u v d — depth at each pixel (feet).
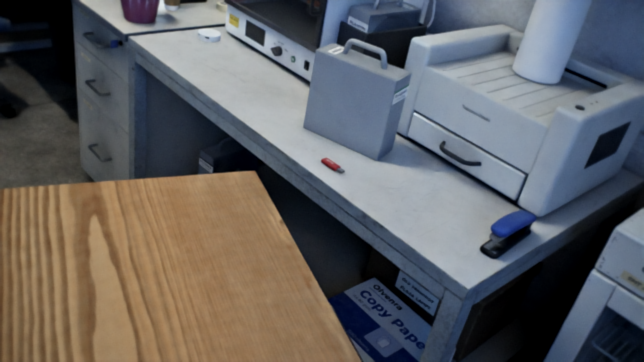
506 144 4.020
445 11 5.859
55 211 3.081
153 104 6.215
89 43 6.458
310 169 4.075
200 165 6.405
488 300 4.870
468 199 4.090
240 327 2.627
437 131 4.403
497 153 4.089
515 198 4.066
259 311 2.727
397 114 4.272
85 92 6.893
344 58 4.186
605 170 4.425
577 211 4.200
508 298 5.309
